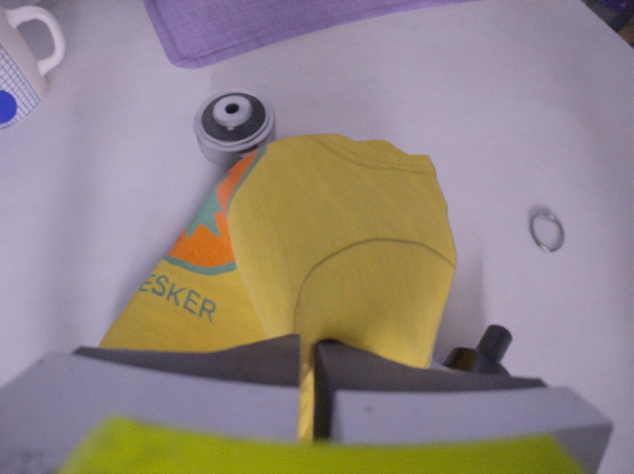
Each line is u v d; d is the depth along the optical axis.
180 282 0.197
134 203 0.233
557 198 0.250
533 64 0.308
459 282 0.222
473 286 0.222
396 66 0.289
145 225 0.227
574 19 0.355
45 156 0.245
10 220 0.224
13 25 0.212
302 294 0.112
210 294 0.201
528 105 0.284
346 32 0.303
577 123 0.283
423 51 0.299
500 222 0.239
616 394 0.196
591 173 0.262
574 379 0.200
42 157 0.245
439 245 0.141
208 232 0.212
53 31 0.234
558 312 0.217
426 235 0.141
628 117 0.295
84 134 0.253
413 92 0.278
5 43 0.208
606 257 0.234
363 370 0.064
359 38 0.300
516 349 0.208
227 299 0.201
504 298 0.220
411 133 0.262
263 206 0.167
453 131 0.266
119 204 0.232
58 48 0.249
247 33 0.293
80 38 0.298
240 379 0.054
